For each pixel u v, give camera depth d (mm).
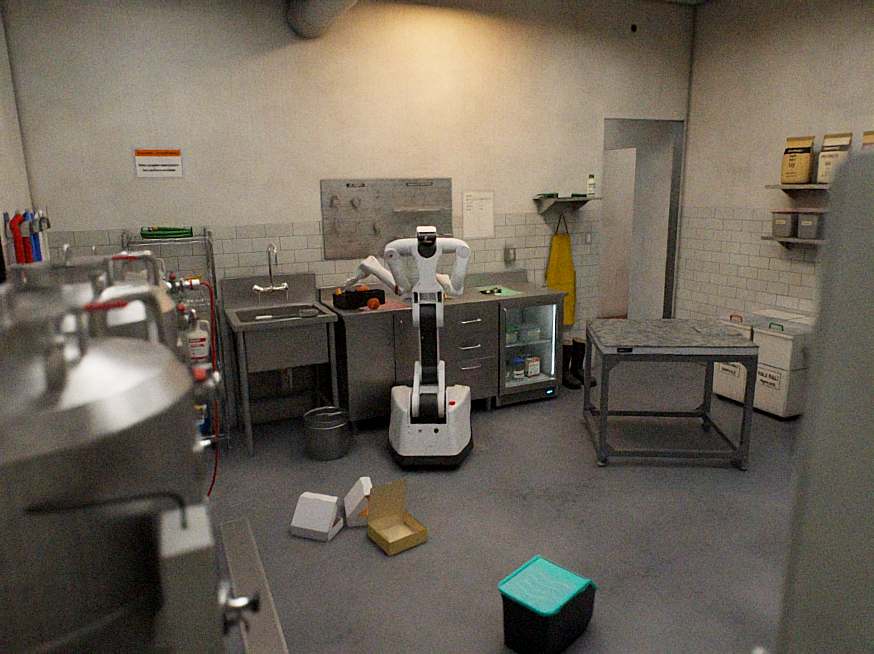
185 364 4397
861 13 4351
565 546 3037
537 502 3461
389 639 2436
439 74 4753
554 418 4693
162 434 998
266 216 4429
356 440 4355
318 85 4403
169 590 888
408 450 3821
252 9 4135
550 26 5061
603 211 7786
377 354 4338
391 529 3213
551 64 5131
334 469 3913
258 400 4615
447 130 4868
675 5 5526
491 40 4874
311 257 4619
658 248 6374
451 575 2828
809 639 663
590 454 4060
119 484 926
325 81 4417
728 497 3476
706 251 5797
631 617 2533
